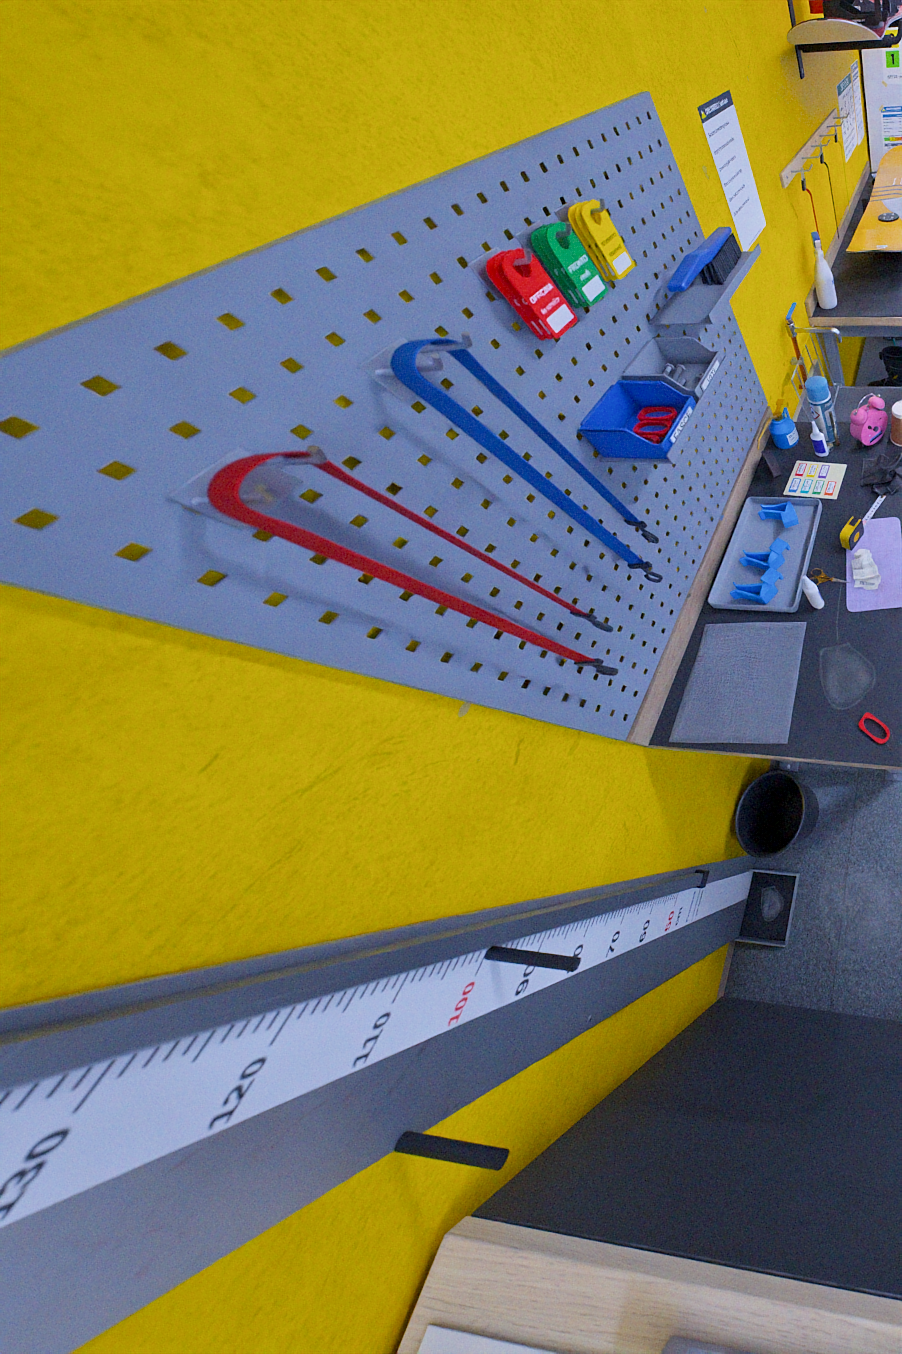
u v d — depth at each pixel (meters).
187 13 0.294
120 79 0.271
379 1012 0.410
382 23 0.395
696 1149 0.605
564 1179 0.539
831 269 1.925
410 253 0.410
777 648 0.874
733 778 1.158
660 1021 0.867
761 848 1.147
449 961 0.469
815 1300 0.434
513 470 0.481
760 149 1.202
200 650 0.308
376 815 0.409
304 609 0.348
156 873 0.293
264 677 0.338
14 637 0.245
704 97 0.919
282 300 0.341
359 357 0.376
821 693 0.819
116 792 0.278
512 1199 0.507
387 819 0.418
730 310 1.032
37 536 0.244
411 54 0.417
